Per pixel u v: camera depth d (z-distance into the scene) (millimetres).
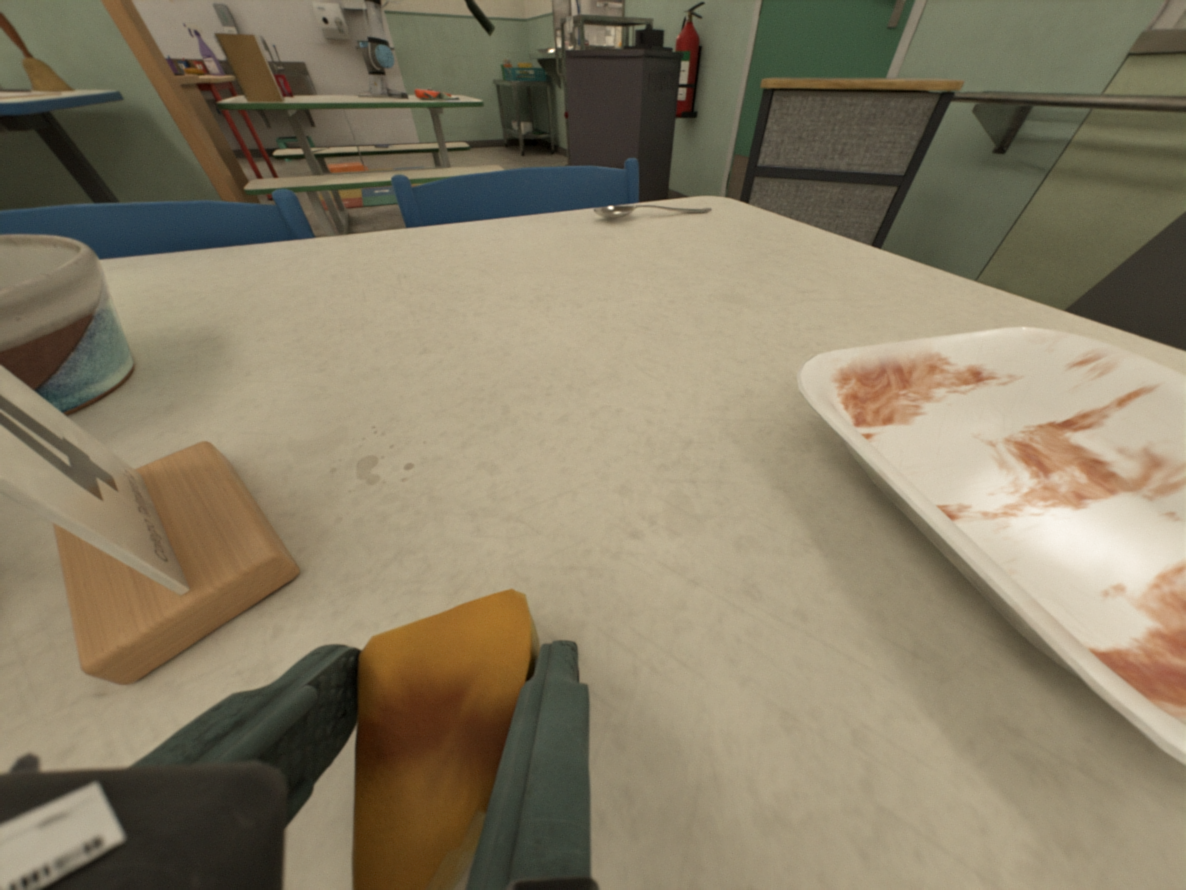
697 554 171
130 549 124
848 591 159
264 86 1824
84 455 143
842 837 108
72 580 141
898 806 113
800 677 137
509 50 4876
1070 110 1299
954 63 1510
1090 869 105
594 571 164
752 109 2342
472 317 332
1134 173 1223
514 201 615
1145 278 874
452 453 214
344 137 4736
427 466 207
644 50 1605
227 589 141
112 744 122
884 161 1218
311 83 4245
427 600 155
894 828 110
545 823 59
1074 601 150
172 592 138
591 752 121
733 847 107
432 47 4583
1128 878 104
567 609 153
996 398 232
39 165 1476
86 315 227
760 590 159
